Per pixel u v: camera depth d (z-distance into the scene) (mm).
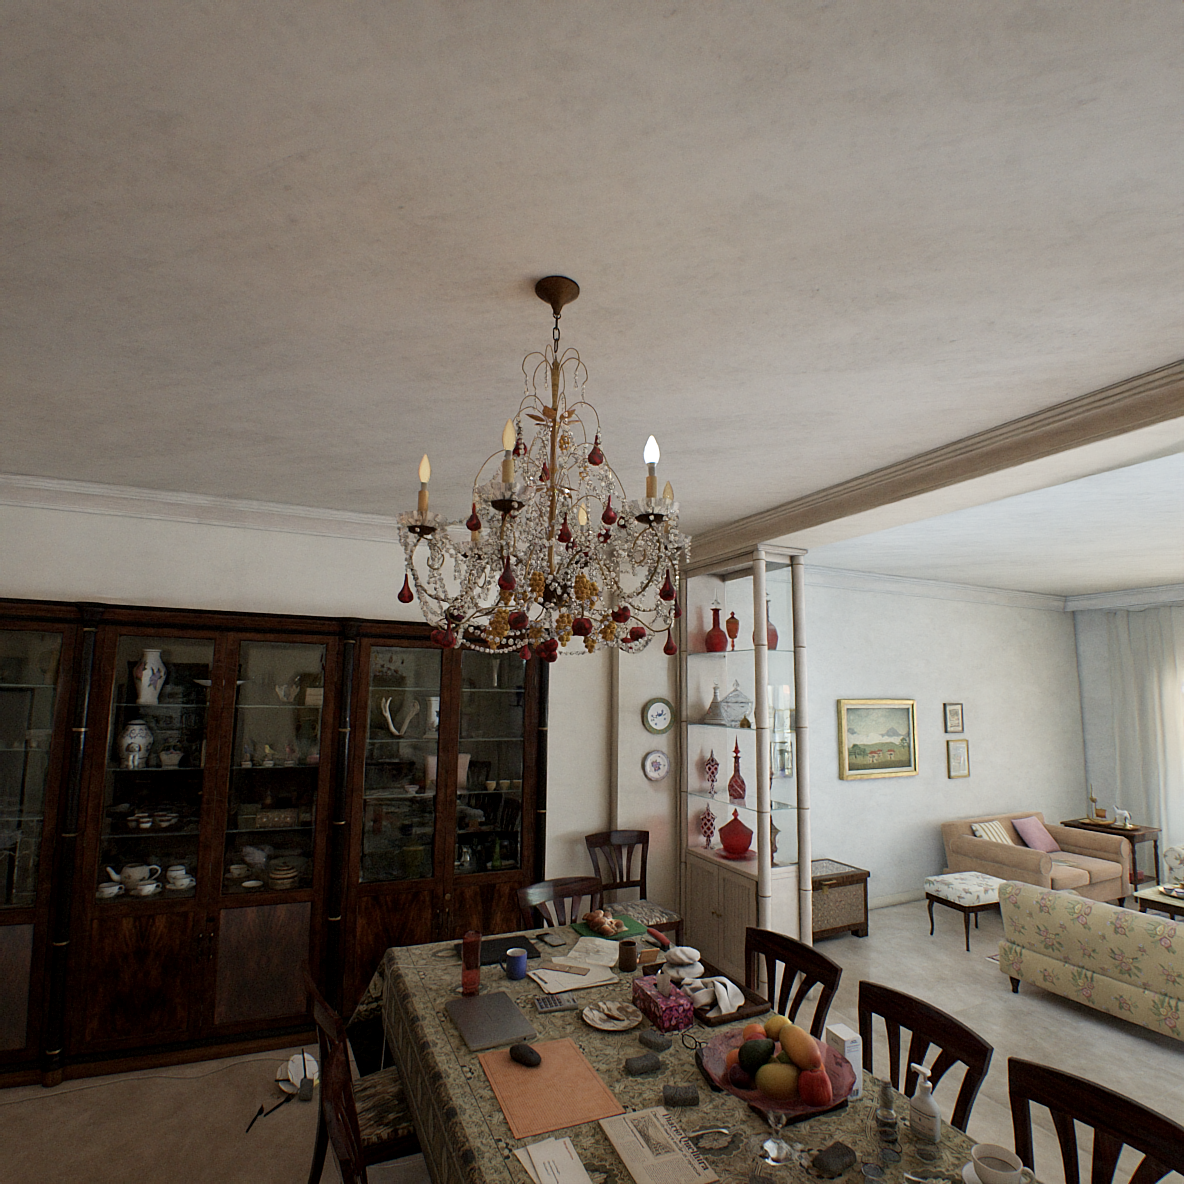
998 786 6520
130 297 1835
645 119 1241
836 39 1065
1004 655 6800
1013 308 1826
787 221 1513
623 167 1363
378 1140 2012
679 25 1051
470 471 3361
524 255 1658
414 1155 2538
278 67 1129
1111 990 3450
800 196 1432
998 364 2148
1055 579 6182
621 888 4573
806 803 4106
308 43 1085
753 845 5211
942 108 1189
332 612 4125
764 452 3022
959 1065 3195
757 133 1266
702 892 4479
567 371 2278
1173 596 6353
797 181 1389
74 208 1471
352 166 1364
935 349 2068
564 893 3374
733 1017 2199
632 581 4908
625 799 4669
